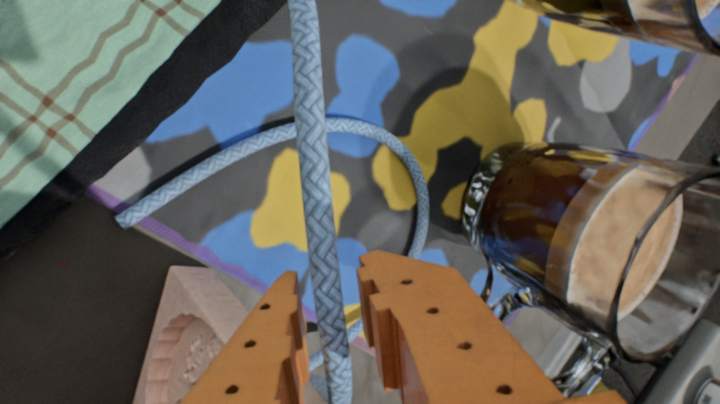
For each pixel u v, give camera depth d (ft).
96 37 0.516
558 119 0.954
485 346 0.270
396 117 0.770
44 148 0.521
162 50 0.533
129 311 0.658
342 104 0.717
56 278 0.602
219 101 0.631
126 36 0.525
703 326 3.514
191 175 0.624
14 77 0.493
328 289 0.322
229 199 0.675
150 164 0.613
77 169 0.548
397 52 0.736
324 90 0.697
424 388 0.250
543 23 0.860
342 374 0.354
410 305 0.308
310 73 0.327
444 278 0.329
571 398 0.218
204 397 0.264
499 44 0.827
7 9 0.475
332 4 0.666
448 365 0.260
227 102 0.636
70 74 0.514
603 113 1.013
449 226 0.896
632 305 0.823
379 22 0.707
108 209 0.608
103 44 0.520
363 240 0.810
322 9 0.661
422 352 0.271
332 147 0.730
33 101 0.506
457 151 0.853
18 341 0.603
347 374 0.358
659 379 3.519
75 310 0.624
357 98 0.726
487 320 0.288
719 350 3.563
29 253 0.580
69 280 0.610
